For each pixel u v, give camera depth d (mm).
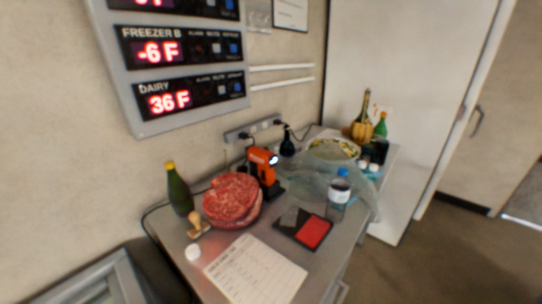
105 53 351
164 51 427
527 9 991
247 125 826
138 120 437
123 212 539
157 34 404
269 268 411
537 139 1171
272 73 871
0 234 338
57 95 360
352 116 1199
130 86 402
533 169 1282
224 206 497
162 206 583
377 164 773
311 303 343
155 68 431
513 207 1445
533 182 1305
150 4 373
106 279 458
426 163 1000
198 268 412
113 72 370
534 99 1116
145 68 408
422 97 901
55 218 410
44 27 315
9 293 367
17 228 358
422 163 1015
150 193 591
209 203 503
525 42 1051
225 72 578
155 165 580
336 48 1095
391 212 1257
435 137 926
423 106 913
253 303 345
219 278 391
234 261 428
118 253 502
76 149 412
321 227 497
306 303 343
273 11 748
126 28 356
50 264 421
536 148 1189
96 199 473
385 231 1343
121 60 373
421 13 773
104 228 506
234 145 824
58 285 444
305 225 506
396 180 1155
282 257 435
